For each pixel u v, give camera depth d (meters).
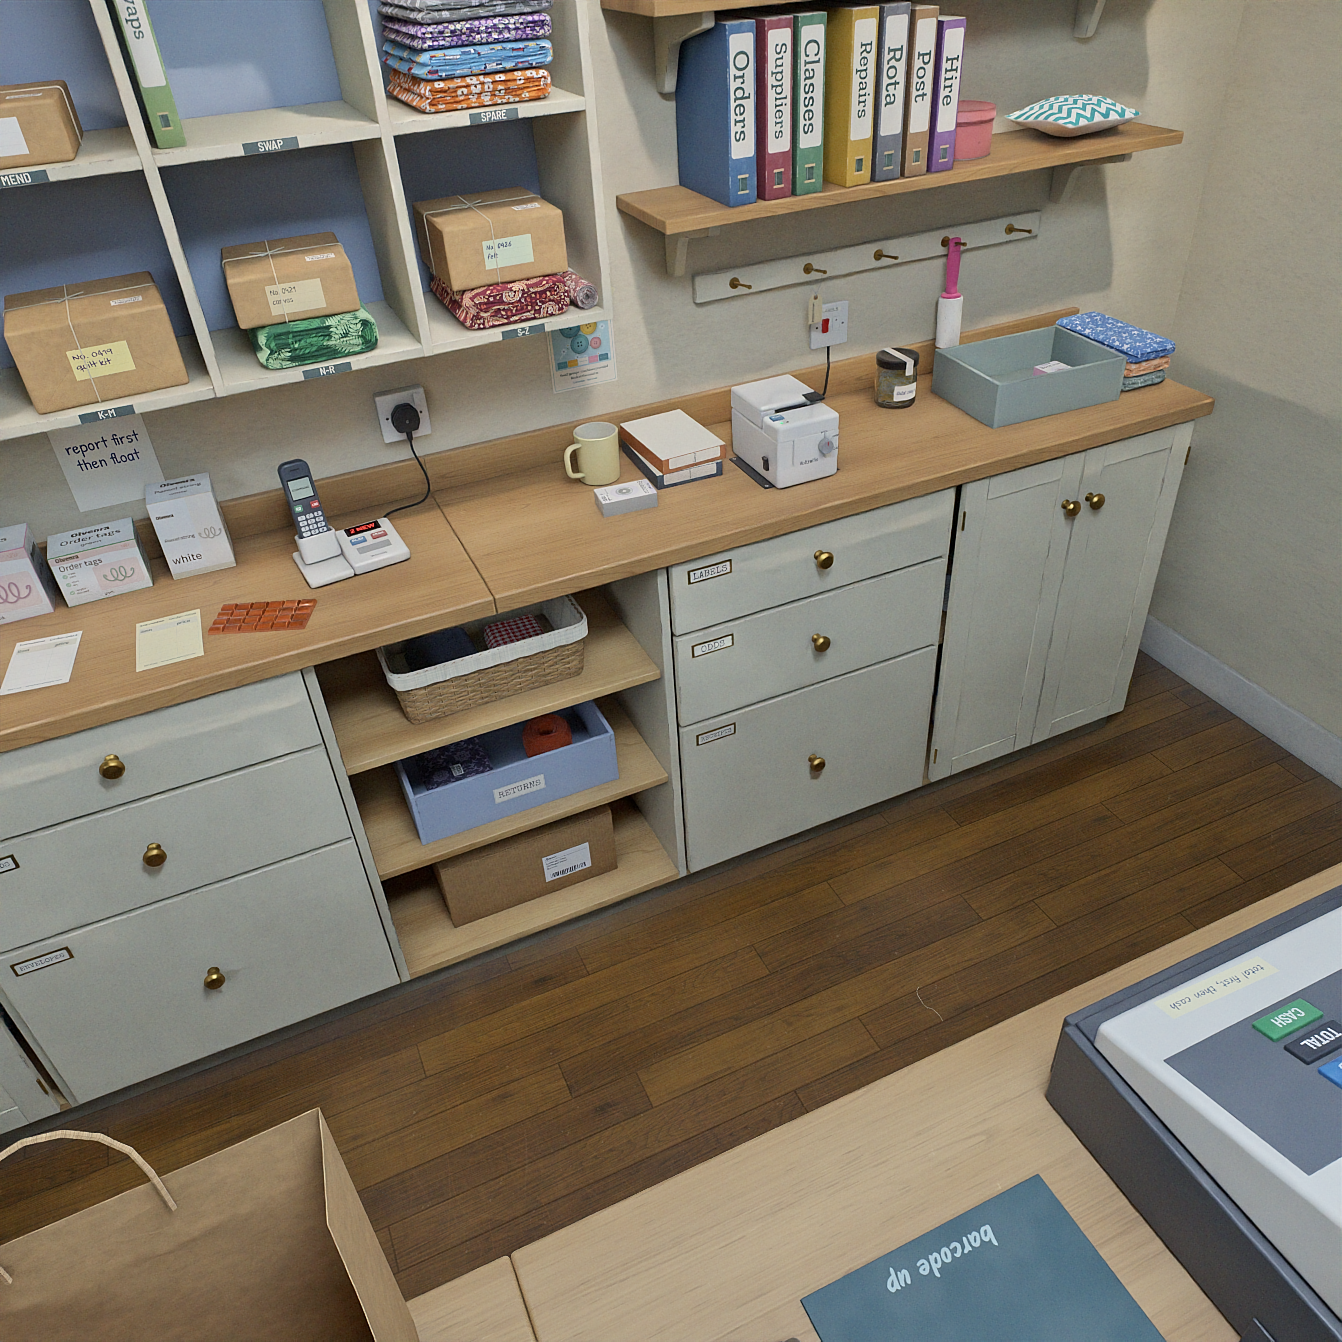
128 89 1.291
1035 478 2.070
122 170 1.331
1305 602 2.467
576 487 1.982
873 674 2.173
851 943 2.220
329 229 1.702
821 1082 1.969
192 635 1.645
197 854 1.727
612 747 2.080
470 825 2.035
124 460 1.762
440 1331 0.829
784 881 2.366
